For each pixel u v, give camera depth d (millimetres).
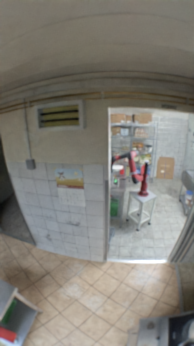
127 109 3982
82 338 796
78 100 1013
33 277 1589
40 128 1159
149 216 2575
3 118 1309
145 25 292
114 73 953
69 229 1734
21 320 805
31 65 644
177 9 159
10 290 739
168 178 4378
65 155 1339
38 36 343
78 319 1056
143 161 4076
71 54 583
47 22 265
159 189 3846
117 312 1143
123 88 1013
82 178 1393
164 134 4032
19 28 253
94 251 1835
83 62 728
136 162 4565
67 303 1269
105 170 1317
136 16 247
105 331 893
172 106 980
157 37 361
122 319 1039
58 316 1069
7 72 644
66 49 517
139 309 1142
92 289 1491
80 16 258
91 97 1089
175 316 471
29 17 212
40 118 1167
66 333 846
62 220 1691
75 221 1650
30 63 608
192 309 907
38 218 1782
